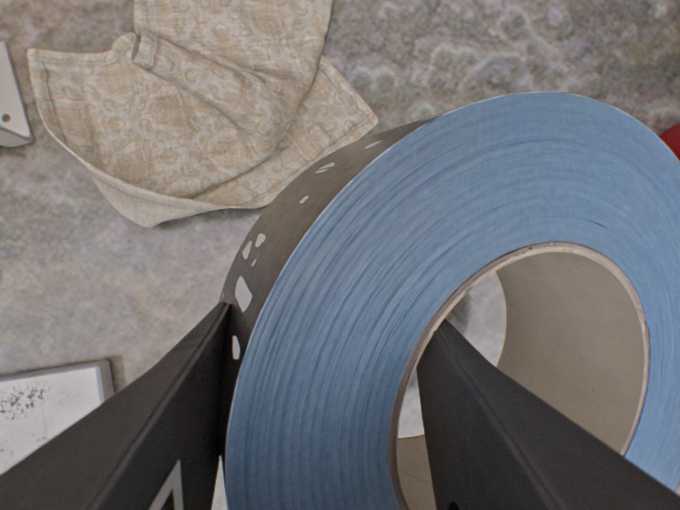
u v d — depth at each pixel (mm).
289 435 71
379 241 72
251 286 79
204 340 74
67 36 220
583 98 84
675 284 105
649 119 228
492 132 77
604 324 113
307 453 73
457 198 76
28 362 213
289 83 201
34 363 213
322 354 71
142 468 51
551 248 87
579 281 111
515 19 228
